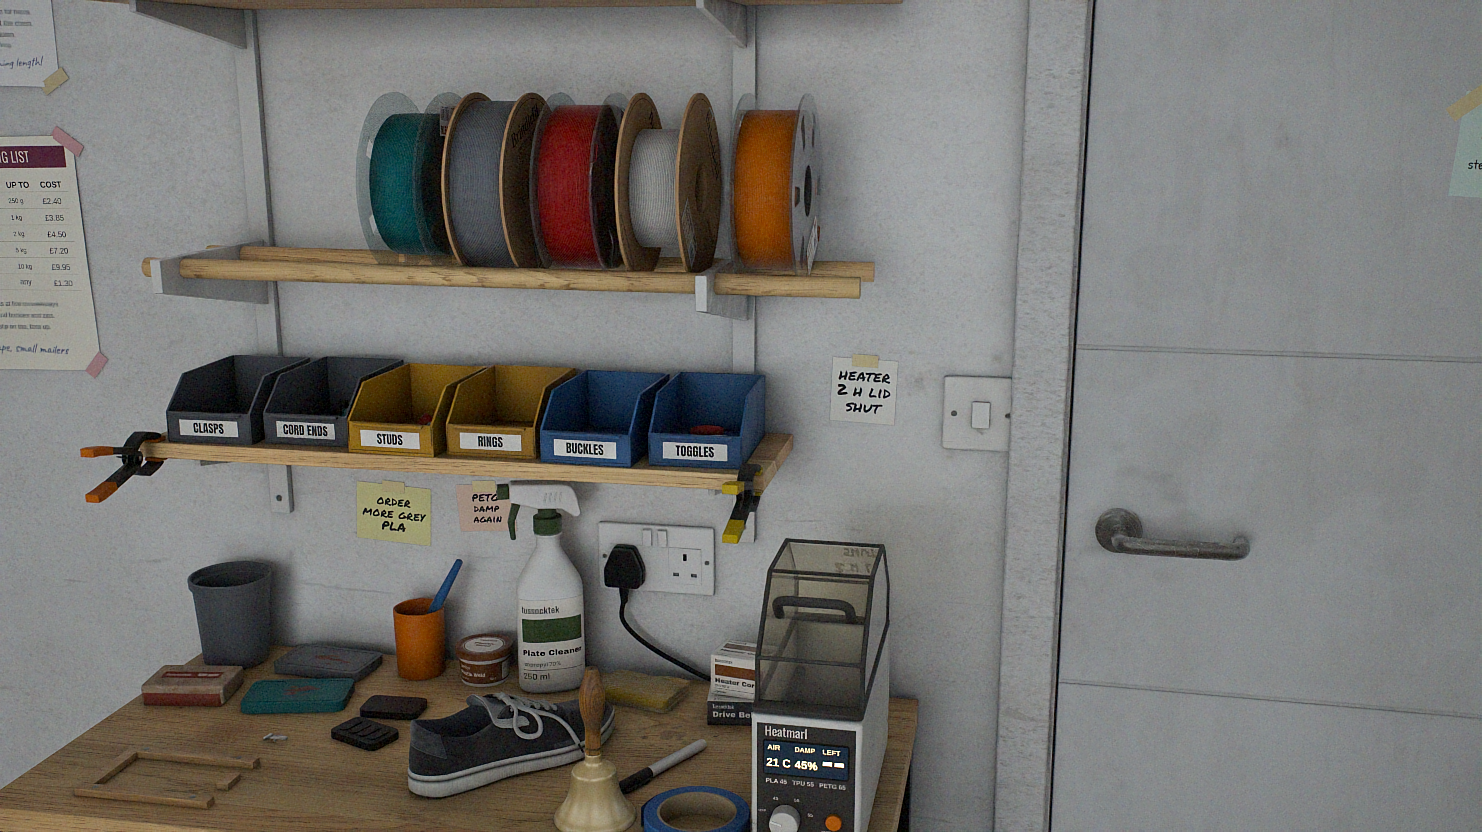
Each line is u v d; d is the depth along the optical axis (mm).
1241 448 1579
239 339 1800
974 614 1683
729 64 1599
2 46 1775
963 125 1561
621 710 1673
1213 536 1607
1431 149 1474
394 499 1805
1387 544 1571
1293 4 1470
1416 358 1524
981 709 1707
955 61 1548
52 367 1862
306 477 1824
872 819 1427
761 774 1329
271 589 1872
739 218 1432
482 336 1732
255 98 1711
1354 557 1581
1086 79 1525
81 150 1784
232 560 1874
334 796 1475
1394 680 1602
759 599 1734
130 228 1797
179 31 1724
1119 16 1506
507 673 1755
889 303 1621
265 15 1698
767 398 1676
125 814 1442
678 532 1727
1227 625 1626
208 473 1852
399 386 1688
